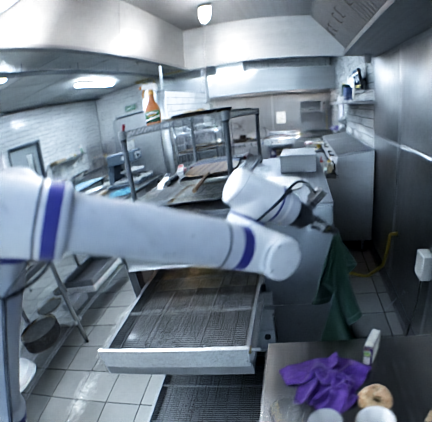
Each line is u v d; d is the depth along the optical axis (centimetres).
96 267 281.7
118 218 42.3
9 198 27.3
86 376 203.3
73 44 84.5
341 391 83.0
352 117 410.5
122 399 188.4
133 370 115.1
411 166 200.8
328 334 121.7
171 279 157.5
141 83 550.0
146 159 383.4
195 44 218.8
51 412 171.0
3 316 40.4
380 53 219.0
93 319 264.0
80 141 569.7
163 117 349.7
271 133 711.2
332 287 110.4
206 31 212.1
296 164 183.5
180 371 116.0
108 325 256.2
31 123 385.8
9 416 42.5
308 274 151.7
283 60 605.0
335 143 366.9
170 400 152.9
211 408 162.0
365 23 147.8
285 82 554.6
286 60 605.5
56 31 69.1
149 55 162.5
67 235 36.3
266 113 681.5
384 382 88.2
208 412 159.8
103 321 261.2
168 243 49.9
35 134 407.4
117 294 300.2
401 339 102.9
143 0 116.8
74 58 237.0
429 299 190.4
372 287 297.0
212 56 229.0
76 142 554.8
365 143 343.0
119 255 46.0
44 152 449.8
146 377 206.4
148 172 367.6
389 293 287.3
